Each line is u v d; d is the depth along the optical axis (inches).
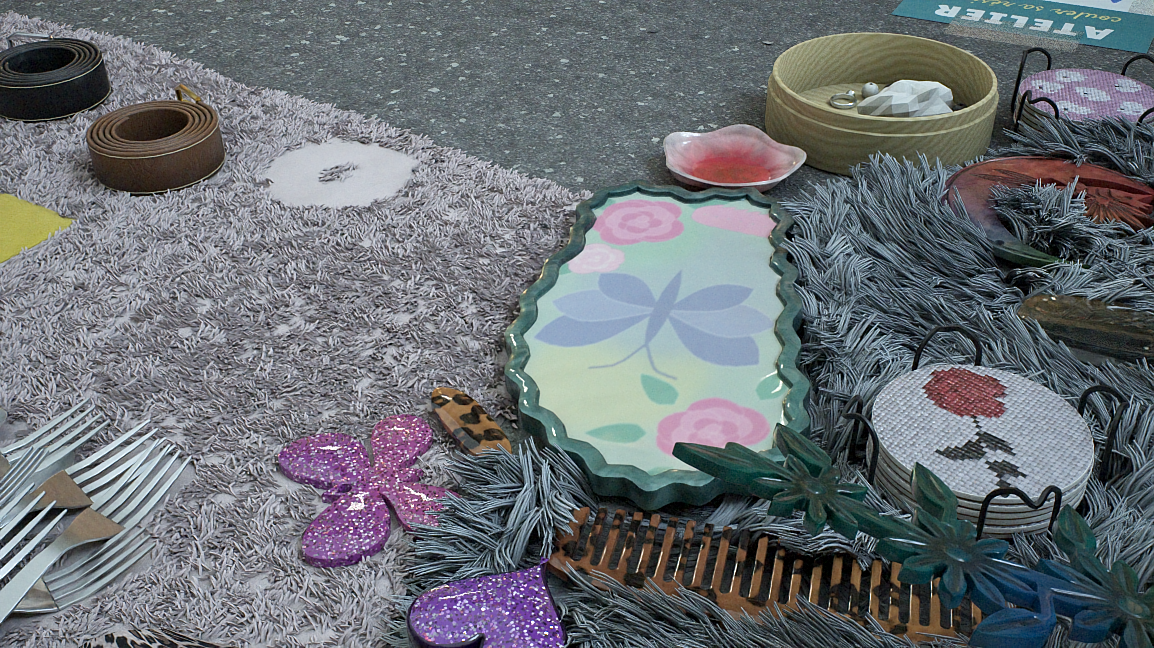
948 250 28.78
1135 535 20.55
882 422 22.11
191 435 24.34
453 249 30.24
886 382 24.08
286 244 30.44
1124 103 34.15
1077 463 21.13
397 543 21.84
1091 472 22.17
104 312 28.03
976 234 28.74
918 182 30.96
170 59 40.29
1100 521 21.19
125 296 28.62
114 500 22.97
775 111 34.52
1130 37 40.97
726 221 30.00
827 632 18.90
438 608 19.33
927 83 34.40
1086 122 32.95
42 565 20.77
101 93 37.34
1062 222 28.57
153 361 26.44
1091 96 34.57
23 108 36.16
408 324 27.61
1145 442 22.24
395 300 28.34
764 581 20.88
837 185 30.67
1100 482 21.89
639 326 26.24
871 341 25.16
